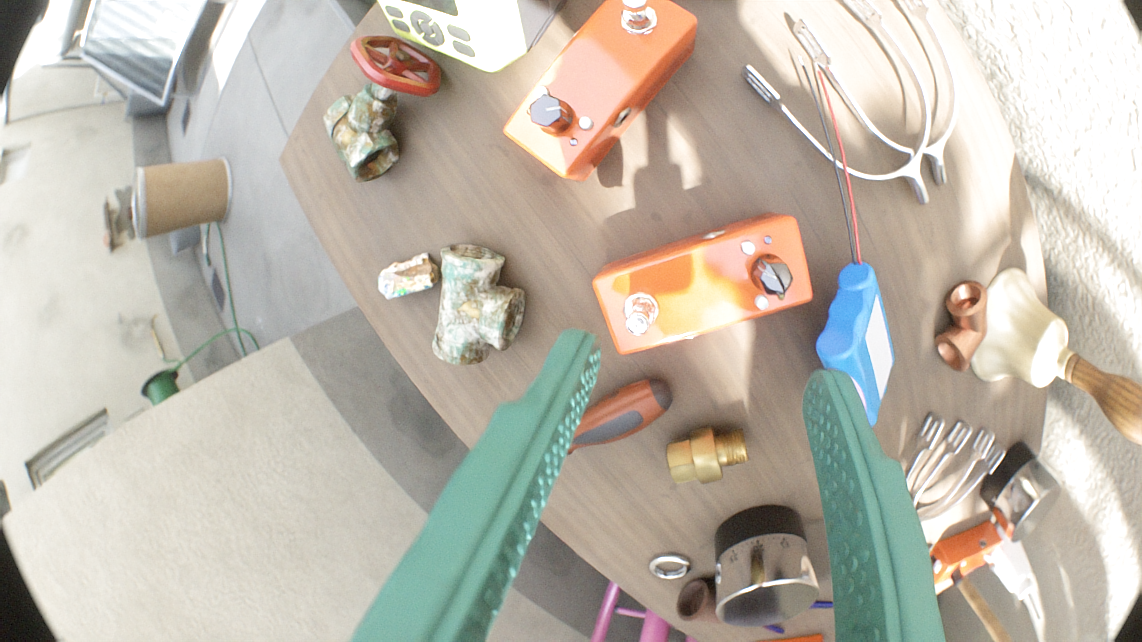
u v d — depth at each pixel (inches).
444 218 7.75
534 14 5.18
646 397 7.00
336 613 19.99
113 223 37.27
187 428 17.62
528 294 7.85
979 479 5.79
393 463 36.69
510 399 8.88
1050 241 3.84
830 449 2.70
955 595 16.78
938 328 5.73
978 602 7.00
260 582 16.08
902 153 4.96
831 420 2.88
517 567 2.13
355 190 8.11
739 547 7.33
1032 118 2.79
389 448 37.45
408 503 35.01
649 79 4.90
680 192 6.47
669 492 8.73
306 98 42.05
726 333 7.10
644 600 10.80
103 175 31.91
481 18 4.36
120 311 37.68
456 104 6.84
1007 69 2.76
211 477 17.73
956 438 5.87
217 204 51.05
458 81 6.65
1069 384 3.77
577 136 5.26
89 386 23.09
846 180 5.01
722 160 6.09
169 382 43.24
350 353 39.97
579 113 5.13
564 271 7.50
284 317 58.55
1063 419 4.08
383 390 41.49
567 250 7.34
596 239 7.14
